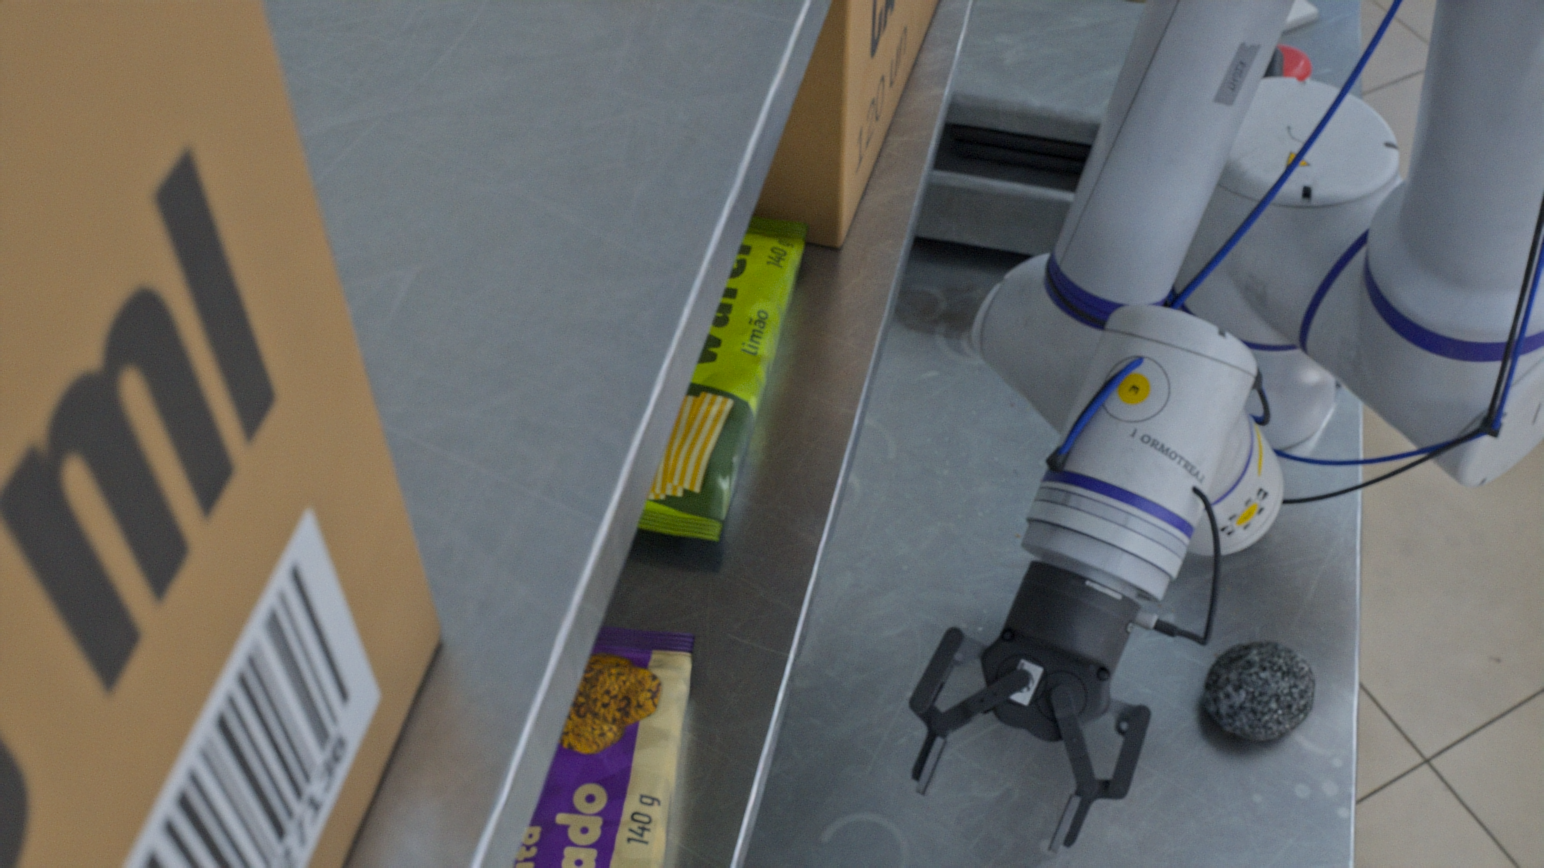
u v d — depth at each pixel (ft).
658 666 2.074
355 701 0.864
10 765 0.553
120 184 0.558
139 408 0.598
